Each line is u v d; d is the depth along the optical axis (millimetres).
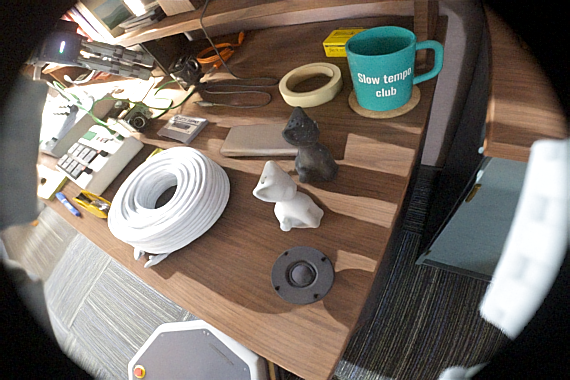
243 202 334
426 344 709
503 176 244
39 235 1737
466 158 383
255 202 328
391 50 317
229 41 663
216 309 264
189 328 731
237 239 306
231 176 368
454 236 446
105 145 478
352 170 307
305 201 245
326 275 227
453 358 656
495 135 209
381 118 338
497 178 251
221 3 437
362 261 245
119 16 604
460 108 645
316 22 582
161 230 277
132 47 587
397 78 286
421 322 750
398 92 306
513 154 205
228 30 707
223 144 391
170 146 464
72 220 445
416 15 294
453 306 743
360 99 342
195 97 538
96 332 1102
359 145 325
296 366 210
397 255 894
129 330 1057
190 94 549
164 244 291
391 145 309
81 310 1207
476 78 461
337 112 371
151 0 679
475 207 324
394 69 274
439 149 836
